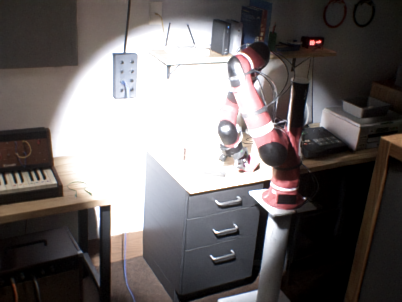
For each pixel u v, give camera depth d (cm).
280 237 258.1
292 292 304.9
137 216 315.5
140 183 307.5
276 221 255.1
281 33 314.4
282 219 254.1
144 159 302.5
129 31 268.8
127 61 268.9
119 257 319.4
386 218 117.5
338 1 319.3
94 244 307.2
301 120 237.1
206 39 291.8
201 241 271.2
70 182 247.1
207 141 308.1
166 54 269.8
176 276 280.7
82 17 254.8
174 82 292.6
